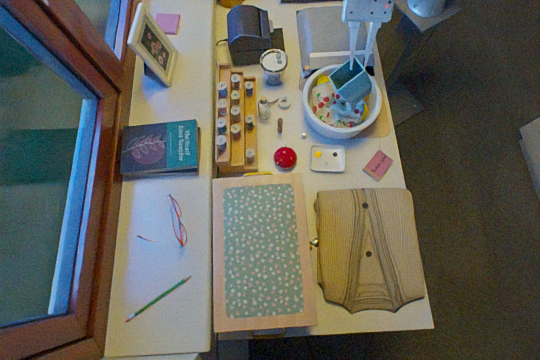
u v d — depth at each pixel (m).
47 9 0.551
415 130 1.915
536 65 2.051
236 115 0.864
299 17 1.054
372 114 0.866
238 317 0.612
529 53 2.083
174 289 0.698
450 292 1.613
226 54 1.033
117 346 0.663
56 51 0.582
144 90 0.870
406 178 1.817
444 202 1.766
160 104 0.854
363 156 0.906
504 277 1.631
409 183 1.807
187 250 0.725
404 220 0.796
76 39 0.625
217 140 0.789
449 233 1.710
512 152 1.856
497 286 1.618
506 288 1.614
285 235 0.656
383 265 0.777
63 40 0.598
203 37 0.926
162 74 0.828
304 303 0.618
